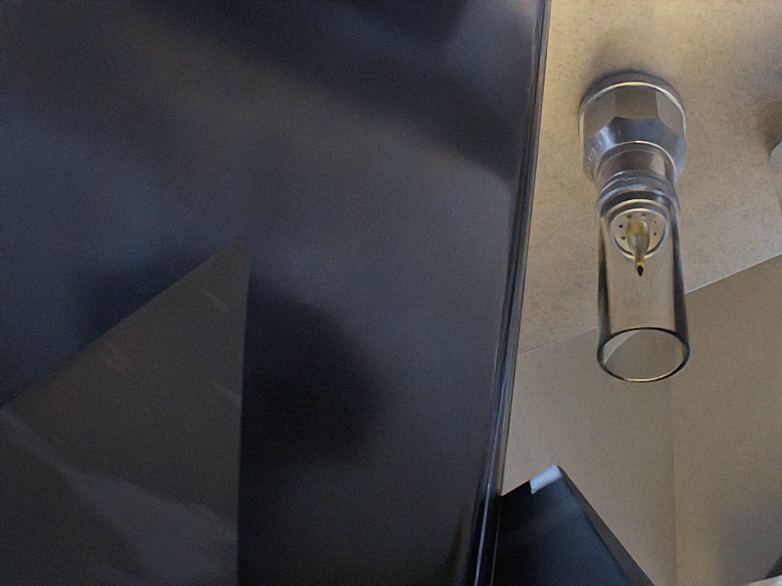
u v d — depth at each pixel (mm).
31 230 61
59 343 57
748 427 1149
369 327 81
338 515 64
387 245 91
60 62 74
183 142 79
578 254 392
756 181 352
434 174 105
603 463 1006
